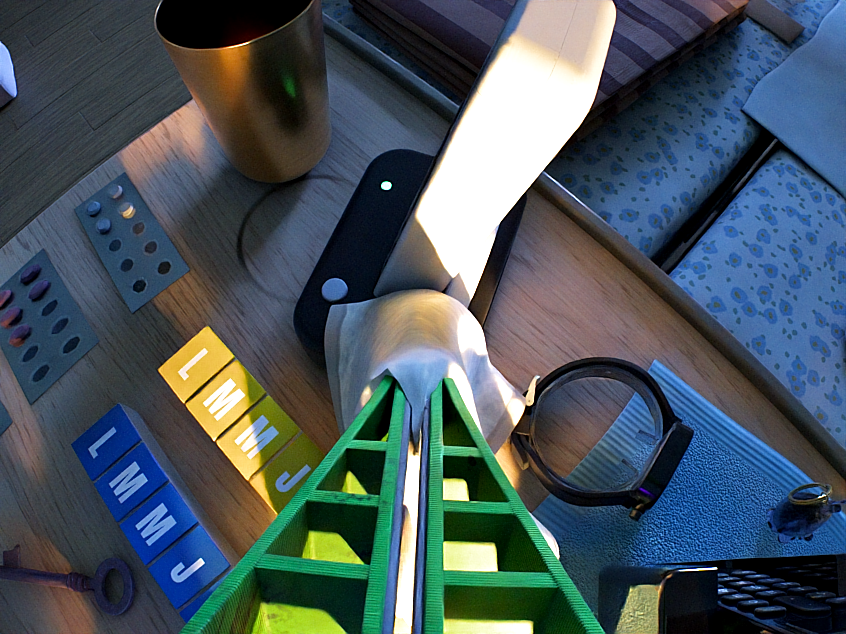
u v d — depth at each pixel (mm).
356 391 173
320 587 59
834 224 564
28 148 1319
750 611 143
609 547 237
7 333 282
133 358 277
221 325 284
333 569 59
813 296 529
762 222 566
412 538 124
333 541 73
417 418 94
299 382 272
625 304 287
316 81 257
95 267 298
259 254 300
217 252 301
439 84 640
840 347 507
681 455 213
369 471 83
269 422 241
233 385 248
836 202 577
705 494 245
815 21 728
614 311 285
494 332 281
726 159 604
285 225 307
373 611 54
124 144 1304
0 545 236
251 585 58
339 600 60
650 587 166
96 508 246
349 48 361
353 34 358
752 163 713
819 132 619
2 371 274
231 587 55
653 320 283
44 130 1342
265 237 304
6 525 240
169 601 230
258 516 247
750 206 576
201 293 291
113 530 242
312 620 62
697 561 225
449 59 588
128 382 272
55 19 1558
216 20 261
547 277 293
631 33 575
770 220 567
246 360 276
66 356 276
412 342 115
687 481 248
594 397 268
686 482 248
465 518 70
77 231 308
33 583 230
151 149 331
